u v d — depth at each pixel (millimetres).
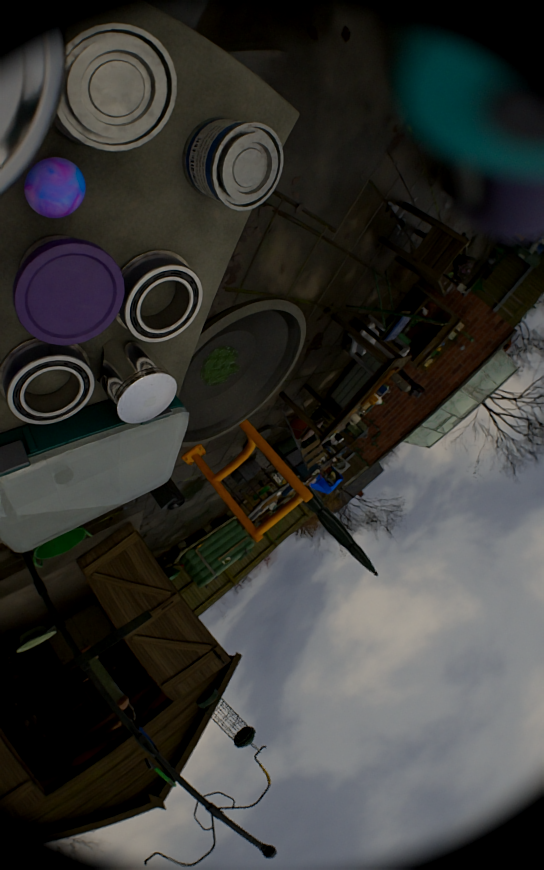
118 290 160
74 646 689
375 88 693
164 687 2174
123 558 2705
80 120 73
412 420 4260
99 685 645
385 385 2453
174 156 144
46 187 94
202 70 98
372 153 1045
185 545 6284
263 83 122
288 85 583
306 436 3278
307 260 1531
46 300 132
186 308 245
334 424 2706
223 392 814
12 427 226
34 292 123
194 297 239
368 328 2680
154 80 74
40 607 3025
